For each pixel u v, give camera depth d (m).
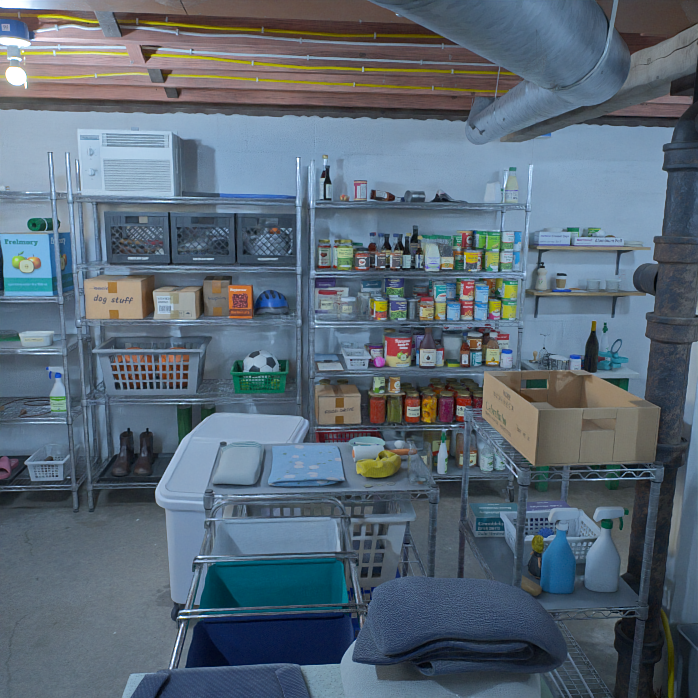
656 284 1.973
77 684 2.319
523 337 4.228
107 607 2.778
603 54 1.275
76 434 4.090
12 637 2.572
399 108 3.999
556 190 4.062
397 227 4.019
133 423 4.110
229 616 1.391
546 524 2.321
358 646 0.905
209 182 3.870
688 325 1.907
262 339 4.079
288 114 3.853
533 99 1.957
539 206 4.072
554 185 4.055
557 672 2.206
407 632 0.875
